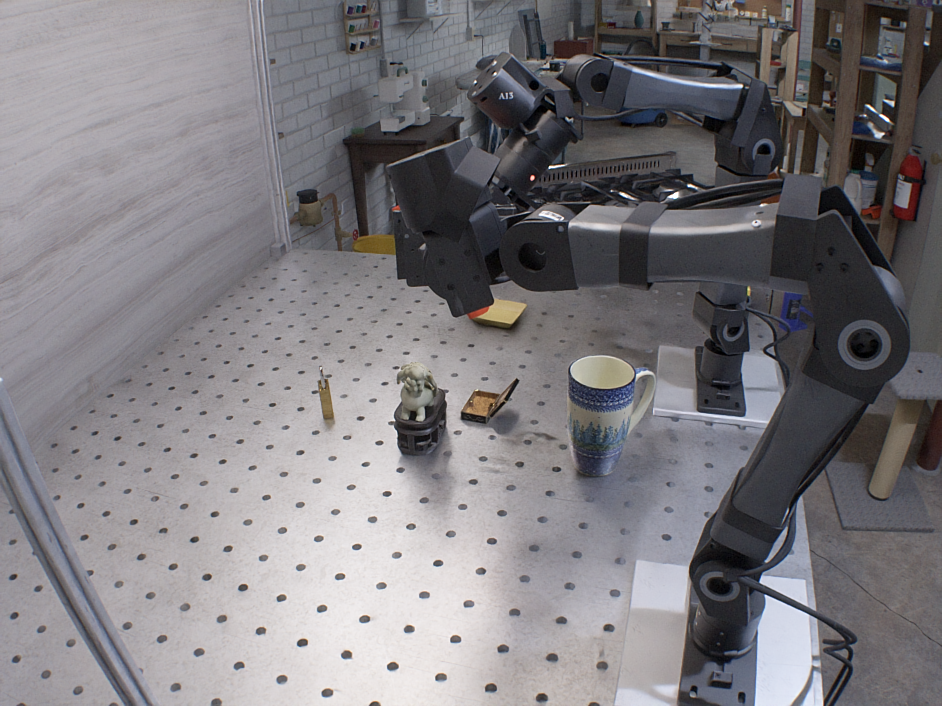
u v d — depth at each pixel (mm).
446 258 584
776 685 605
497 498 891
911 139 2852
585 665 664
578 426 877
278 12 2755
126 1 1036
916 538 1926
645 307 1348
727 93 819
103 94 1037
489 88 759
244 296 1458
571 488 902
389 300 1411
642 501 873
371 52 3654
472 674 661
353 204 3733
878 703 1449
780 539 795
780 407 519
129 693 460
